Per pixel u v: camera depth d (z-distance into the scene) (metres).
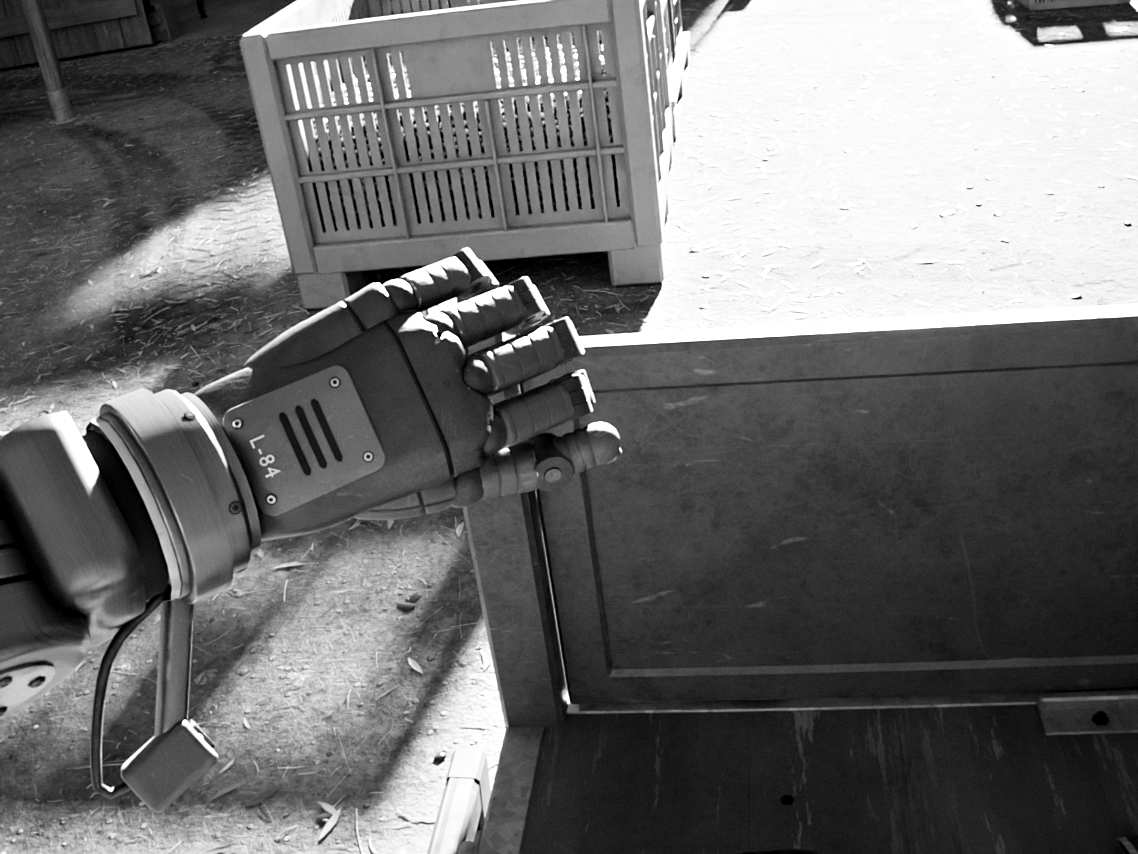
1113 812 0.770
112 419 0.351
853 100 4.615
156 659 2.082
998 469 0.788
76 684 2.047
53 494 0.327
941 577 0.834
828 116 4.460
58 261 4.118
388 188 3.291
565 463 0.403
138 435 0.341
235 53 7.245
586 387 0.421
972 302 2.919
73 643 0.328
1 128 6.276
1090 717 0.844
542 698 0.901
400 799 1.723
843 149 4.095
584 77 3.031
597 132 3.067
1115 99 4.247
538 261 3.509
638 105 3.017
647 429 0.807
